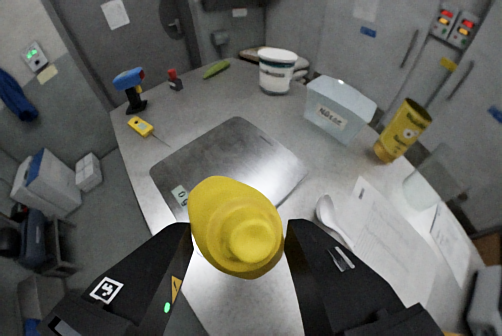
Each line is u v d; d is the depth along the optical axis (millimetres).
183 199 301
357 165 268
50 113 1129
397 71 540
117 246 1176
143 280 59
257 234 54
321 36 1010
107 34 1102
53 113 1150
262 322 172
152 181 362
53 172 1236
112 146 1826
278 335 152
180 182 323
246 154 328
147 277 61
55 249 925
